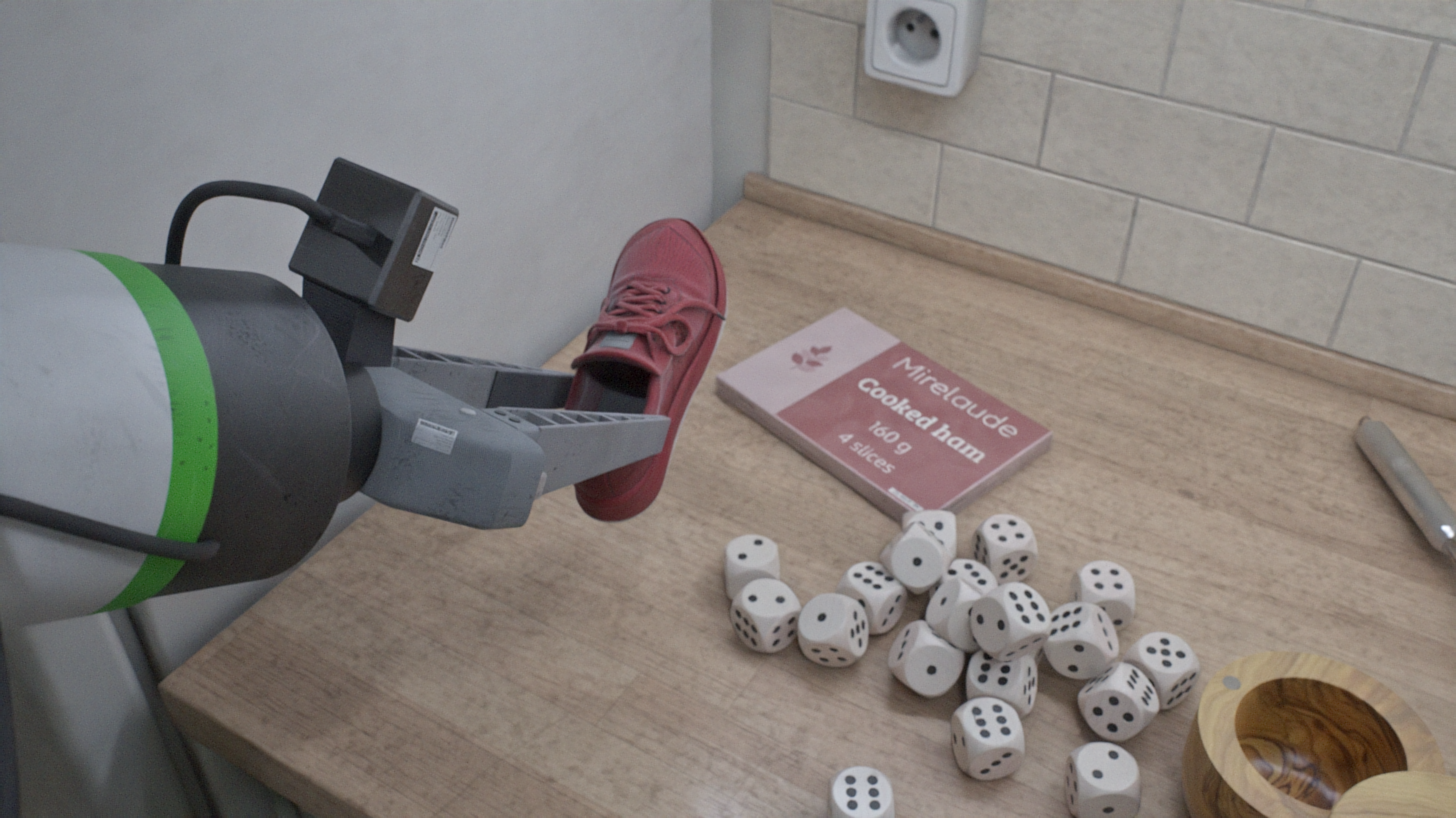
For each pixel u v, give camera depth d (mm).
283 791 695
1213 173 890
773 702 703
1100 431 879
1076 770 637
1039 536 802
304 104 685
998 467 827
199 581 385
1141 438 874
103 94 583
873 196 1048
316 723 691
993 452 838
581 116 902
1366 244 861
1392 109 807
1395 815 560
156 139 614
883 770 670
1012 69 926
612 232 987
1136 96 889
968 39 897
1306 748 659
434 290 828
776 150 1074
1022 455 839
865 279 1020
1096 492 833
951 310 988
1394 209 839
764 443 868
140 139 607
